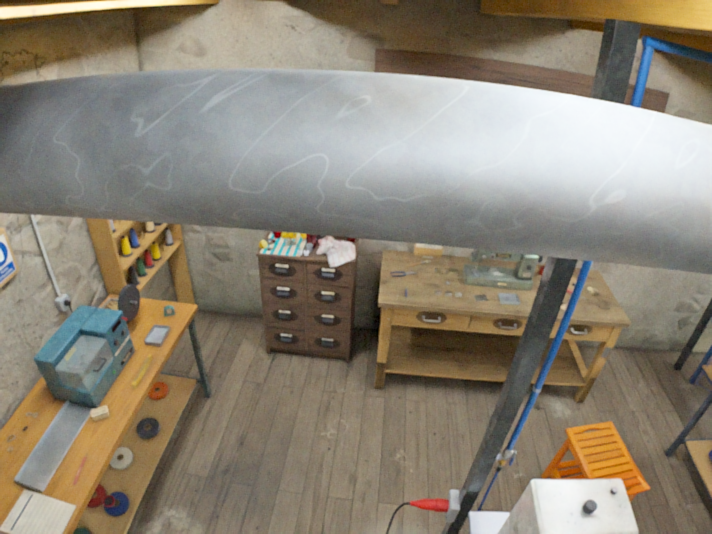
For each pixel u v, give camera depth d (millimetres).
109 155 221
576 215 211
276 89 218
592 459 2250
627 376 3502
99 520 2090
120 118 218
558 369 3286
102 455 1785
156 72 242
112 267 2710
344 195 221
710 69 2400
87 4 1385
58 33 1972
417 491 2628
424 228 230
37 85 236
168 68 2862
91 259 2634
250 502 2508
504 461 1571
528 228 222
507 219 219
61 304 2296
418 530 2398
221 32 2702
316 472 2724
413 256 3375
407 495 2603
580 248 230
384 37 2640
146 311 2695
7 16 1036
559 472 2552
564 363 3344
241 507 2473
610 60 784
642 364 3629
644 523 2329
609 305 2921
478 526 1617
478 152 205
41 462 1689
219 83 222
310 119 211
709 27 523
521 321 2875
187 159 219
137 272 3170
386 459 2831
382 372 3260
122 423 1954
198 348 2922
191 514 2396
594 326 2837
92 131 219
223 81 223
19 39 1710
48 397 2024
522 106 211
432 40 2617
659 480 2594
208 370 3439
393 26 2595
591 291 3036
